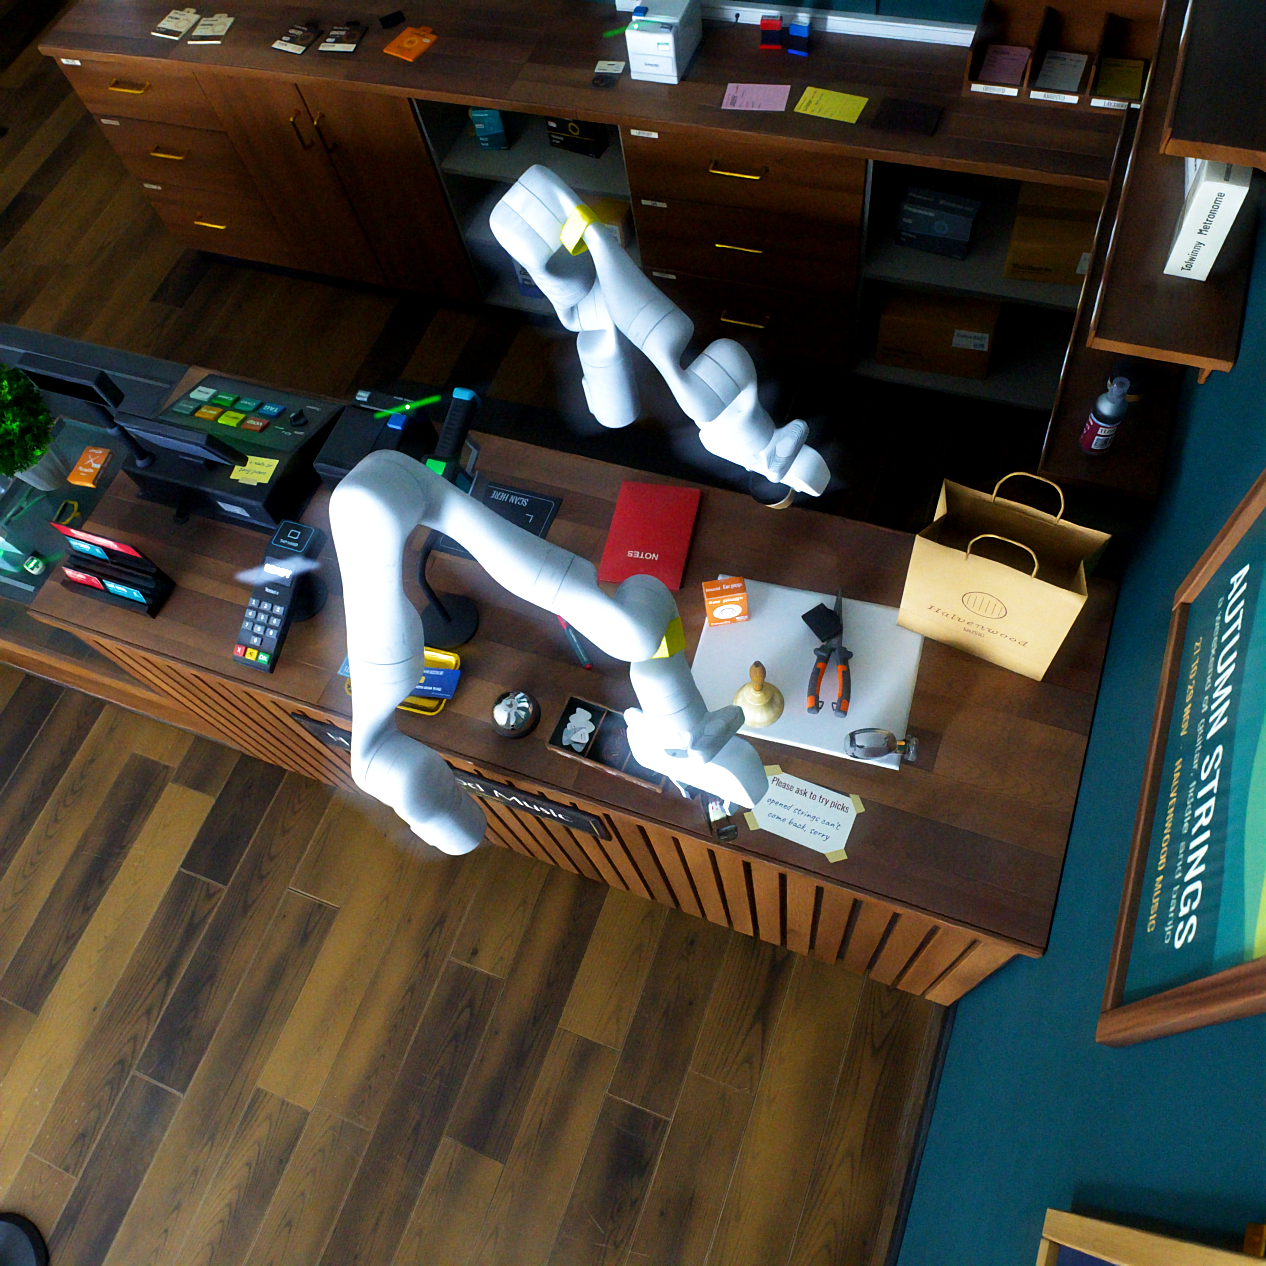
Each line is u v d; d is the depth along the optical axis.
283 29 2.778
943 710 1.602
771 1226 2.133
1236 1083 0.680
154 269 3.758
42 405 1.972
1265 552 0.912
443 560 1.858
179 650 1.848
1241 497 1.081
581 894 2.502
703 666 1.692
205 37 2.803
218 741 2.688
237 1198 2.296
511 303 3.268
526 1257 2.168
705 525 1.815
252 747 2.531
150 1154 2.363
